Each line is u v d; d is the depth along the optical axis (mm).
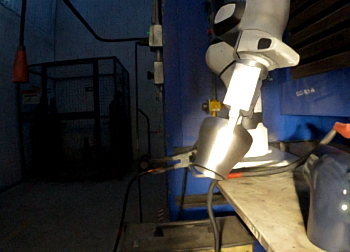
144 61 5001
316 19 741
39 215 2195
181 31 964
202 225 809
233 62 684
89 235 1850
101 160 3544
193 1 955
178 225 747
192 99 992
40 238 1727
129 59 4974
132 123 5095
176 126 992
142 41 944
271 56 350
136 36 4939
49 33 4563
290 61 342
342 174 213
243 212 348
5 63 3035
